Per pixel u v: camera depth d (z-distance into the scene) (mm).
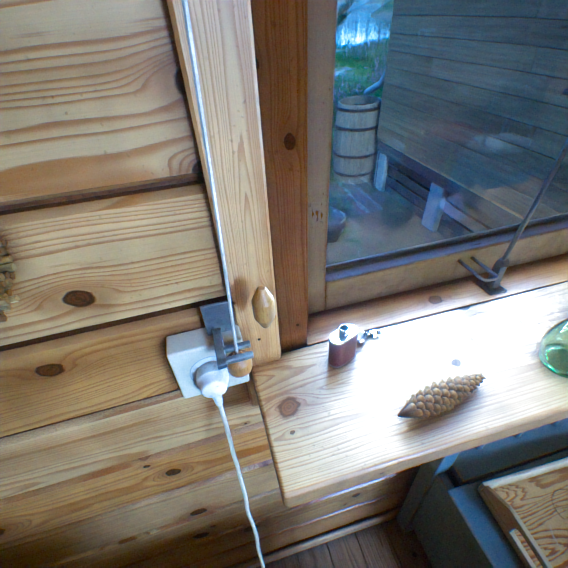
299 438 365
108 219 290
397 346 451
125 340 376
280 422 380
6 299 263
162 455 543
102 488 550
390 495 976
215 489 660
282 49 249
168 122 257
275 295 379
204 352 373
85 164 260
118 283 330
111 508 597
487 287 523
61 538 615
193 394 413
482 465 762
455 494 723
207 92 241
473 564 714
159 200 292
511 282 533
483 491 705
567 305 488
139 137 258
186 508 677
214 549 863
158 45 228
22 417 407
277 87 263
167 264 331
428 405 358
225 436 559
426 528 895
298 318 429
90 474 527
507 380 403
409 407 360
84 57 222
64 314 336
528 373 408
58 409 414
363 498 928
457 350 440
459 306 500
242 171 281
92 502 568
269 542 947
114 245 306
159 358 406
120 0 211
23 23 205
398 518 1052
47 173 257
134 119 250
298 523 913
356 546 1032
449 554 805
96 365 387
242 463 626
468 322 475
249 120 259
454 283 546
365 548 1026
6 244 282
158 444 517
